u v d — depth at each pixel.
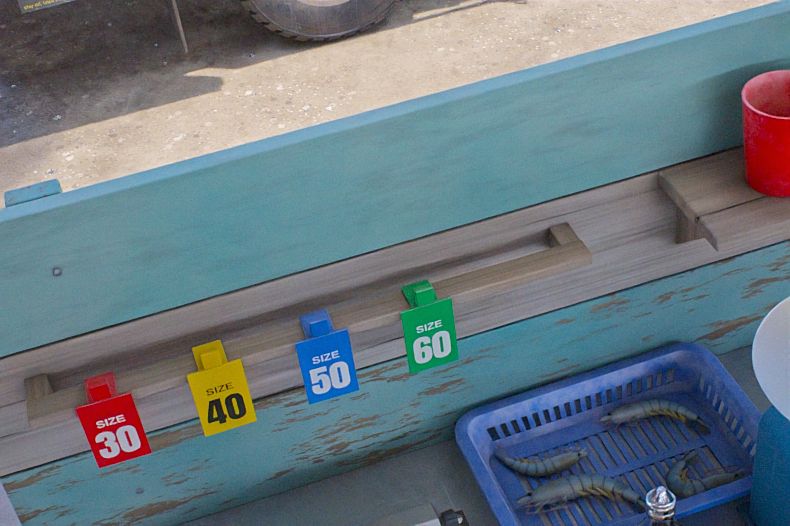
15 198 1.140
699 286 1.433
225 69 3.777
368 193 1.217
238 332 1.271
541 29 3.745
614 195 1.313
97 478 1.332
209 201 1.168
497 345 1.392
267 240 1.214
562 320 1.399
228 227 1.192
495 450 1.423
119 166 3.446
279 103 3.598
